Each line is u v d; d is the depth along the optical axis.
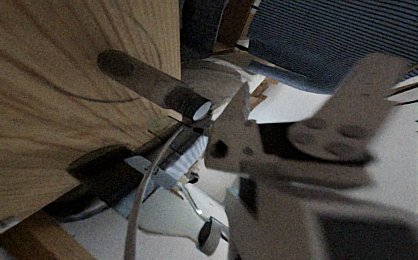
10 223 0.118
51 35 0.059
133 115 0.151
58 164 0.120
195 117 0.080
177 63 0.141
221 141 0.064
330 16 0.355
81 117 0.102
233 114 0.074
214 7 0.339
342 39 0.377
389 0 0.284
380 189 1.196
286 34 0.425
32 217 0.170
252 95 2.800
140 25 0.084
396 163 1.252
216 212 1.503
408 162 1.189
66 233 0.177
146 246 0.324
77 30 0.064
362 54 0.375
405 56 0.336
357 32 0.352
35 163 0.101
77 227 0.259
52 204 0.274
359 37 0.356
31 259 0.141
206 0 0.335
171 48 0.118
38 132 0.086
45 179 0.122
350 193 1.359
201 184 3.857
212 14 0.356
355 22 0.340
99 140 0.138
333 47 0.396
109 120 0.127
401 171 1.178
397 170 1.206
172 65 0.137
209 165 0.054
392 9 0.292
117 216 0.365
